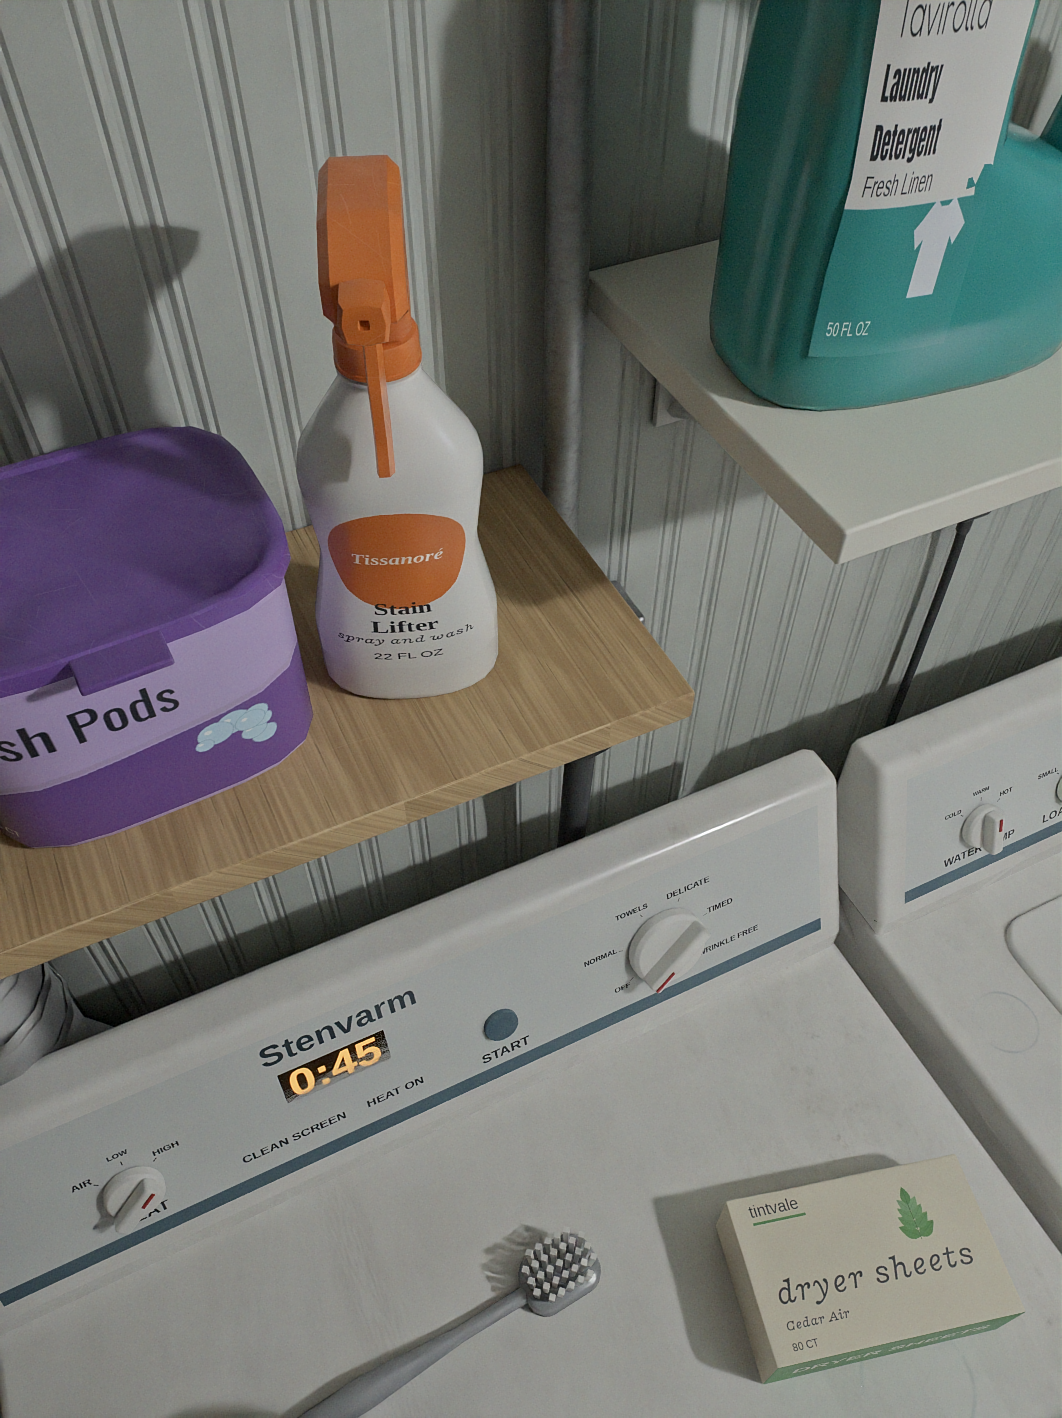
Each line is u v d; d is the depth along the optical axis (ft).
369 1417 2.370
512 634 1.869
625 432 2.241
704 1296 2.520
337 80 1.544
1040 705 2.947
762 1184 2.677
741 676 3.070
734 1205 2.473
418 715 1.755
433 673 1.728
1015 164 1.442
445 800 1.691
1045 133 1.615
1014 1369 2.430
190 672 1.455
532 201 1.799
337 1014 2.443
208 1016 2.374
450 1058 2.636
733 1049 2.893
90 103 1.435
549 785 3.030
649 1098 2.810
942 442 1.616
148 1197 2.348
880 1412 2.378
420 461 1.454
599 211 1.865
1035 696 2.958
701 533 2.567
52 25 1.360
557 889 2.578
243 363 1.776
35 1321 2.488
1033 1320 2.491
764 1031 2.925
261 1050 2.399
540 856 2.642
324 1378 2.416
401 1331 2.474
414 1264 2.562
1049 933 3.091
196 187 1.561
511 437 2.121
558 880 2.591
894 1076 2.848
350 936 2.499
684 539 2.555
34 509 1.518
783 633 3.011
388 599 1.617
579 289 1.834
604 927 2.663
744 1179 2.684
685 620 2.775
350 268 1.181
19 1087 2.275
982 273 1.529
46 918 1.521
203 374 1.759
